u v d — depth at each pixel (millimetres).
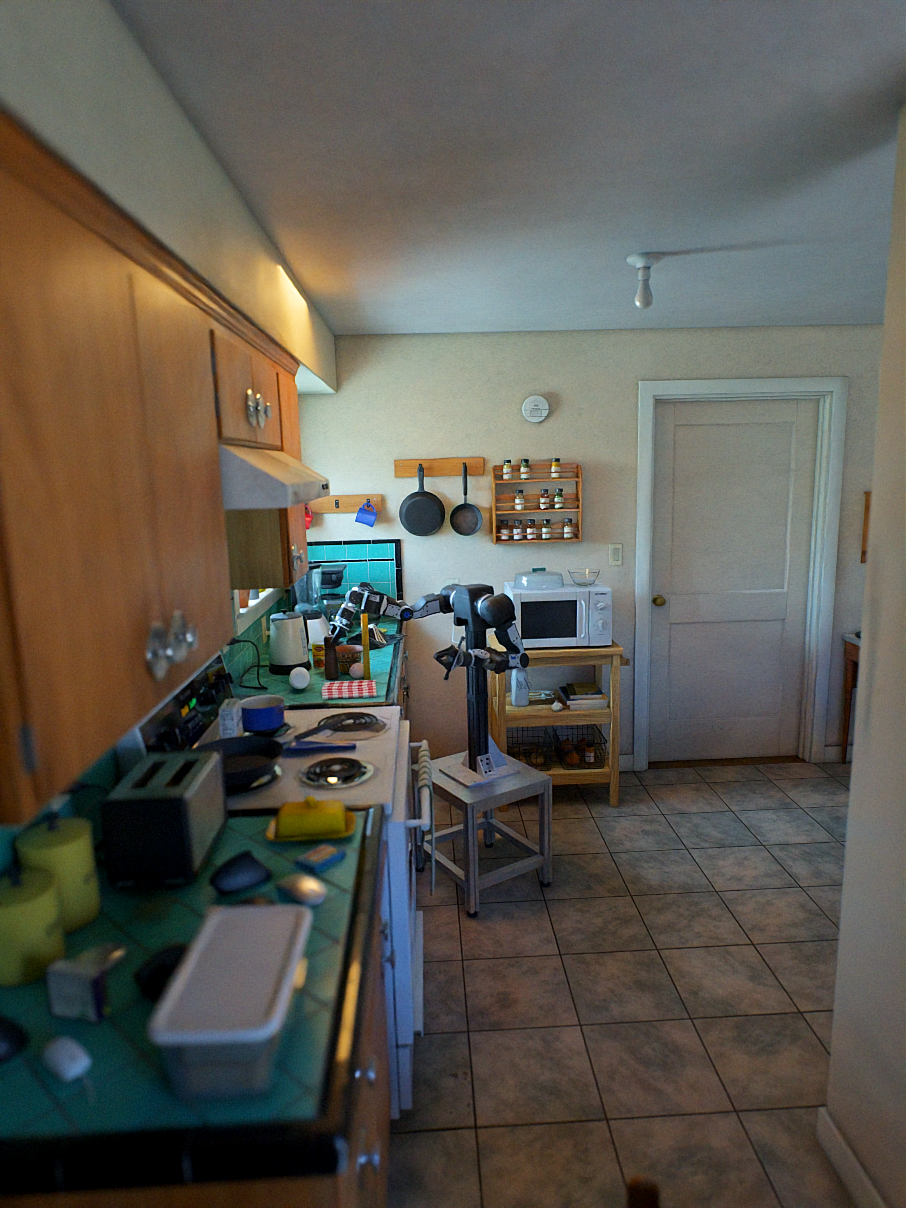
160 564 1252
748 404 4017
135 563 1144
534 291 2952
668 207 2020
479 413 3880
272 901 1367
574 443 3930
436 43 1210
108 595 1043
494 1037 2302
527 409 3854
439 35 1188
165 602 1269
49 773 866
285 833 1633
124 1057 1042
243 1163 896
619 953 2680
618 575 4070
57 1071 1009
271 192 1833
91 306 1022
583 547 4033
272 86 1330
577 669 4156
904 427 1502
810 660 4242
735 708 4342
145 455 1201
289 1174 903
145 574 1183
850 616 4173
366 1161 1194
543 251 2403
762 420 4036
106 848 1435
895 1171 1620
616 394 3894
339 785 1920
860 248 2469
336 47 1213
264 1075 983
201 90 1337
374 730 2467
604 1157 1893
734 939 2740
